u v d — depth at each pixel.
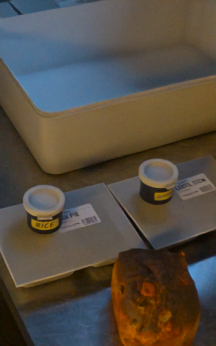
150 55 1.628
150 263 0.965
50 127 1.163
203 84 1.269
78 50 1.555
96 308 1.008
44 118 1.143
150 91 1.213
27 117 1.232
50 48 1.516
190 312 0.905
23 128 1.290
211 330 0.982
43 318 0.987
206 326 0.988
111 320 0.991
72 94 1.471
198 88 1.270
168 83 1.528
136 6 1.560
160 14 1.606
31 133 1.243
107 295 1.030
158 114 1.268
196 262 1.094
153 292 0.917
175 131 1.327
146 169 1.138
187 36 1.682
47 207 1.052
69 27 1.507
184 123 1.323
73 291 1.033
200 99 1.296
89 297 1.025
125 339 0.933
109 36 1.574
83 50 1.562
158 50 1.650
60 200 1.054
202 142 1.358
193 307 0.912
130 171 1.273
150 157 1.310
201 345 0.960
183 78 1.549
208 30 1.620
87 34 1.541
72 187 1.228
